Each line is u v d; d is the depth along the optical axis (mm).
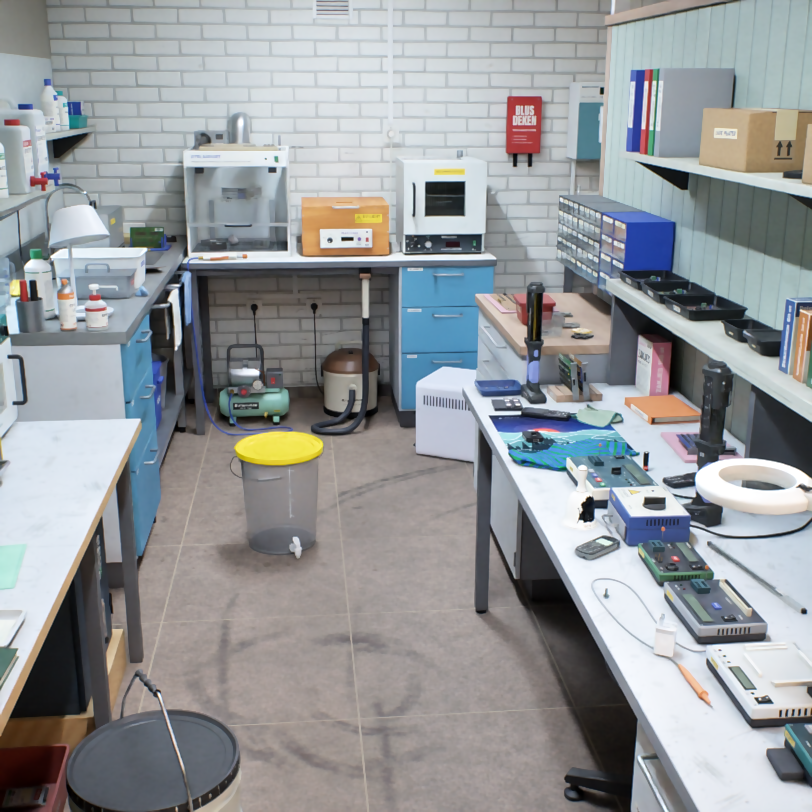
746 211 2703
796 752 1423
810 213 2365
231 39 5292
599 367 3313
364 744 2756
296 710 2906
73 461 2626
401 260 5035
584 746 2751
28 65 4783
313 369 5819
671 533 2115
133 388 3505
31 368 3361
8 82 4444
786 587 1949
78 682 2662
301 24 5304
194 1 5222
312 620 3399
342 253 5122
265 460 3733
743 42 2696
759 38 2603
